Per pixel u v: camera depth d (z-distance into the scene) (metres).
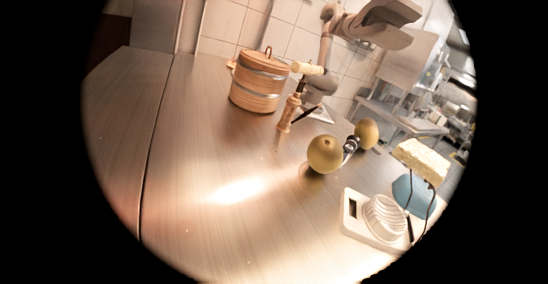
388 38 0.281
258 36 0.908
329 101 1.464
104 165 0.184
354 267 0.180
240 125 0.389
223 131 0.349
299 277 0.158
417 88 1.257
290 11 0.958
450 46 5.627
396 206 0.256
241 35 0.911
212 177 0.243
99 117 0.247
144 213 0.163
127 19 1.117
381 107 1.455
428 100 1.524
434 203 0.279
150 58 0.550
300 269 0.167
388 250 0.205
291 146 0.382
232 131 0.359
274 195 0.252
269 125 0.432
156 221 0.162
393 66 1.351
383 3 0.277
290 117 0.416
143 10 0.548
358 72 1.445
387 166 0.439
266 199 0.241
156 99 0.358
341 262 0.184
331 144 0.286
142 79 0.410
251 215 0.211
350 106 1.627
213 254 0.155
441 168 0.190
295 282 0.151
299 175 0.307
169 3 0.576
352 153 0.411
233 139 0.337
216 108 0.420
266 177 0.279
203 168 0.252
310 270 0.168
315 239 0.206
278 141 0.383
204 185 0.227
